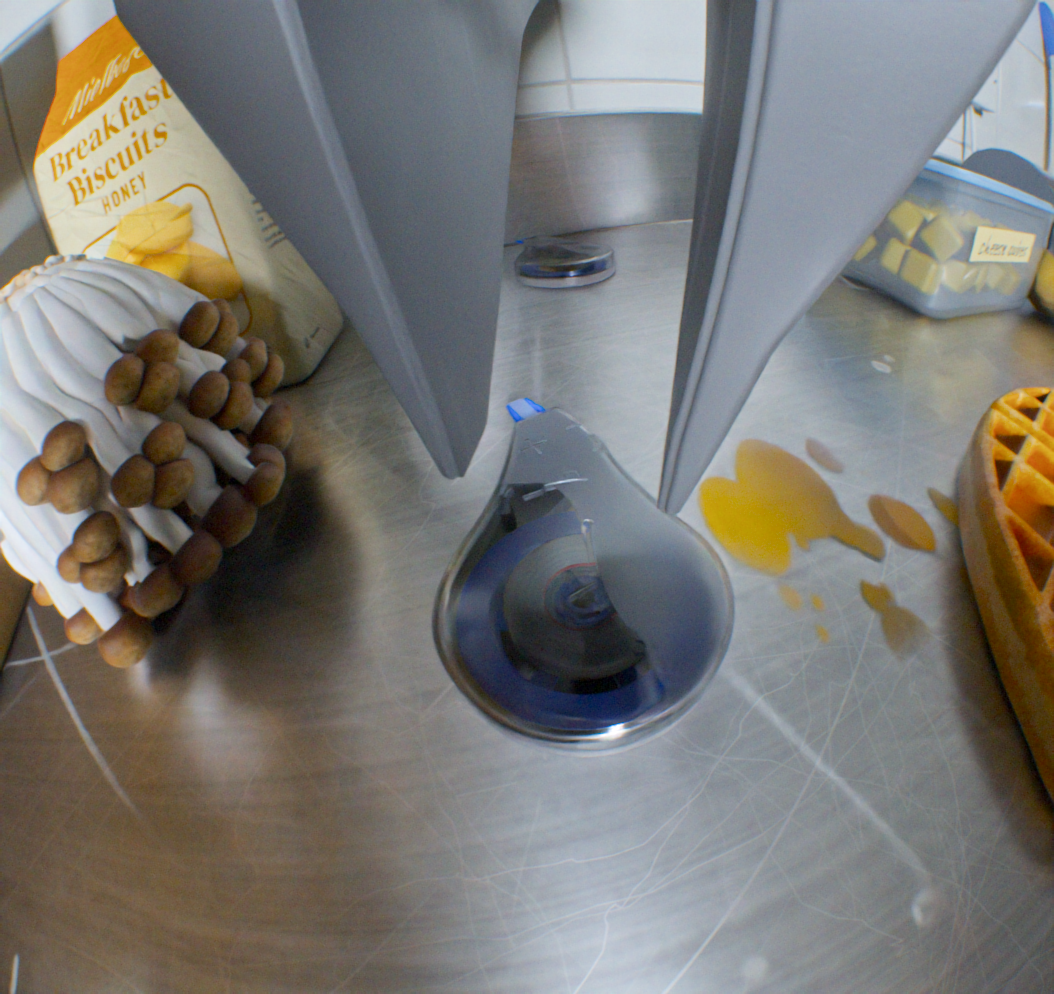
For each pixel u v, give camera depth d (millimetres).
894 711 62
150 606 81
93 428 68
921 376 133
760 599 85
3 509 62
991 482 73
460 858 59
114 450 71
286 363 177
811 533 93
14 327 56
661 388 142
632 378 148
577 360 162
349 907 53
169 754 73
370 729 77
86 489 67
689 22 208
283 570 108
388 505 120
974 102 217
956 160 287
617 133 256
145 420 76
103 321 70
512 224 290
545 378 155
